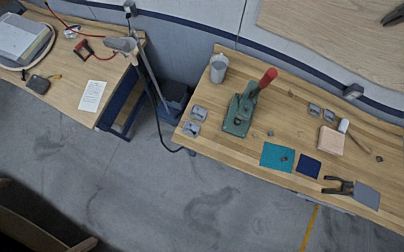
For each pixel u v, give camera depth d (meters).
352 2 0.520
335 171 0.950
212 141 1.016
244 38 0.990
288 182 0.943
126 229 1.655
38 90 1.231
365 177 0.931
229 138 1.021
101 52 1.328
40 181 1.776
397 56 0.611
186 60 1.469
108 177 1.813
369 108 0.949
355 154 0.977
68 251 1.226
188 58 1.430
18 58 1.179
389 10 0.507
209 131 1.033
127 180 1.807
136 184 1.796
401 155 0.970
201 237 1.640
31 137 1.937
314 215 1.666
